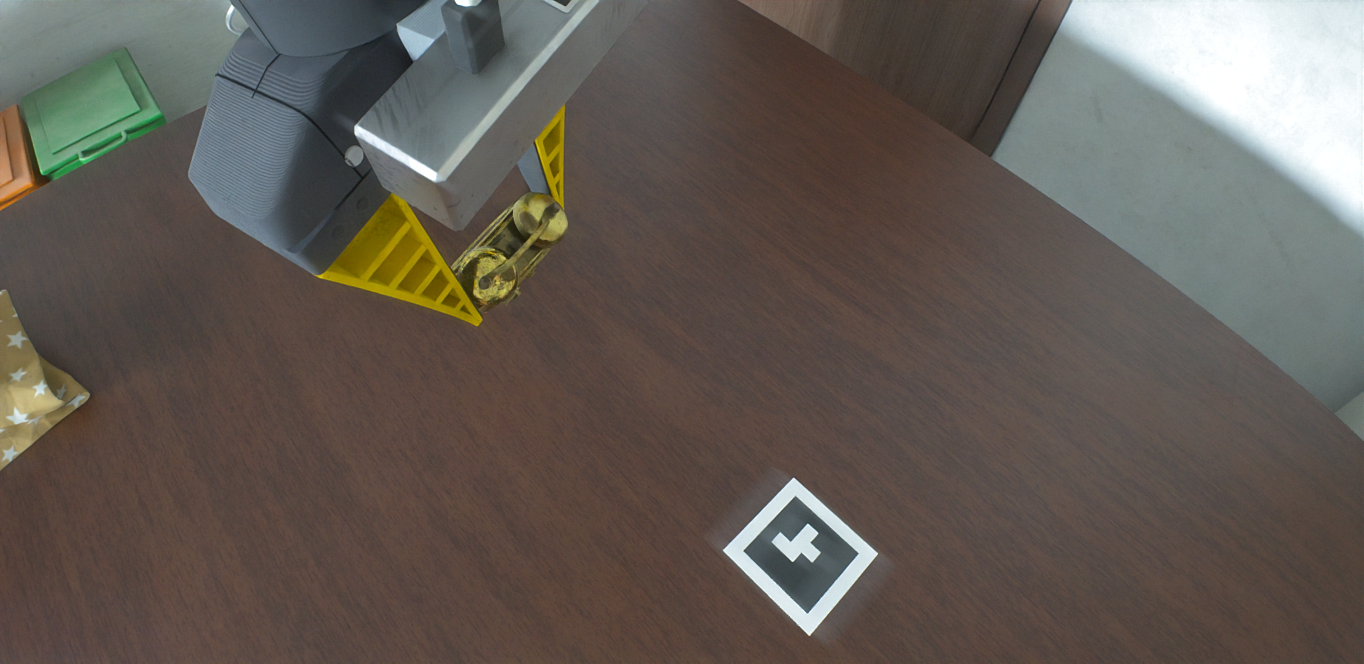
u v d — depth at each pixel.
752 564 0.501
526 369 0.586
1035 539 0.525
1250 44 0.979
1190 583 0.508
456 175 0.145
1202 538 0.531
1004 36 1.320
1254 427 0.599
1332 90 0.905
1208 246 1.208
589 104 0.802
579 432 0.554
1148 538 0.529
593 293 0.638
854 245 0.697
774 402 0.583
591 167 0.738
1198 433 0.592
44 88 1.269
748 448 0.556
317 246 0.188
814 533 0.518
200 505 0.495
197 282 0.616
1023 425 0.585
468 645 0.456
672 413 0.570
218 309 0.600
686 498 0.528
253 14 0.154
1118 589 0.504
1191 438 0.588
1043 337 0.644
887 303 0.655
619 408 0.570
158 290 0.608
